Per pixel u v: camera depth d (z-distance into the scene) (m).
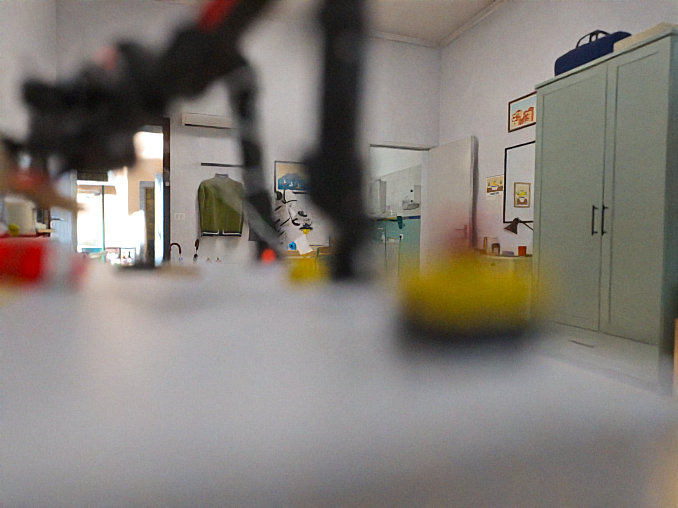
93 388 0.208
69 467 0.137
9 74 3.358
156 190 8.721
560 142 3.395
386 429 0.167
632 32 3.535
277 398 0.198
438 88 6.126
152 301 0.479
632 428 0.197
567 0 4.124
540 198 3.577
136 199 10.778
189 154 5.105
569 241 3.319
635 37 2.873
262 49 5.328
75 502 0.126
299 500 0.147
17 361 0.250
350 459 0.153
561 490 0.198
